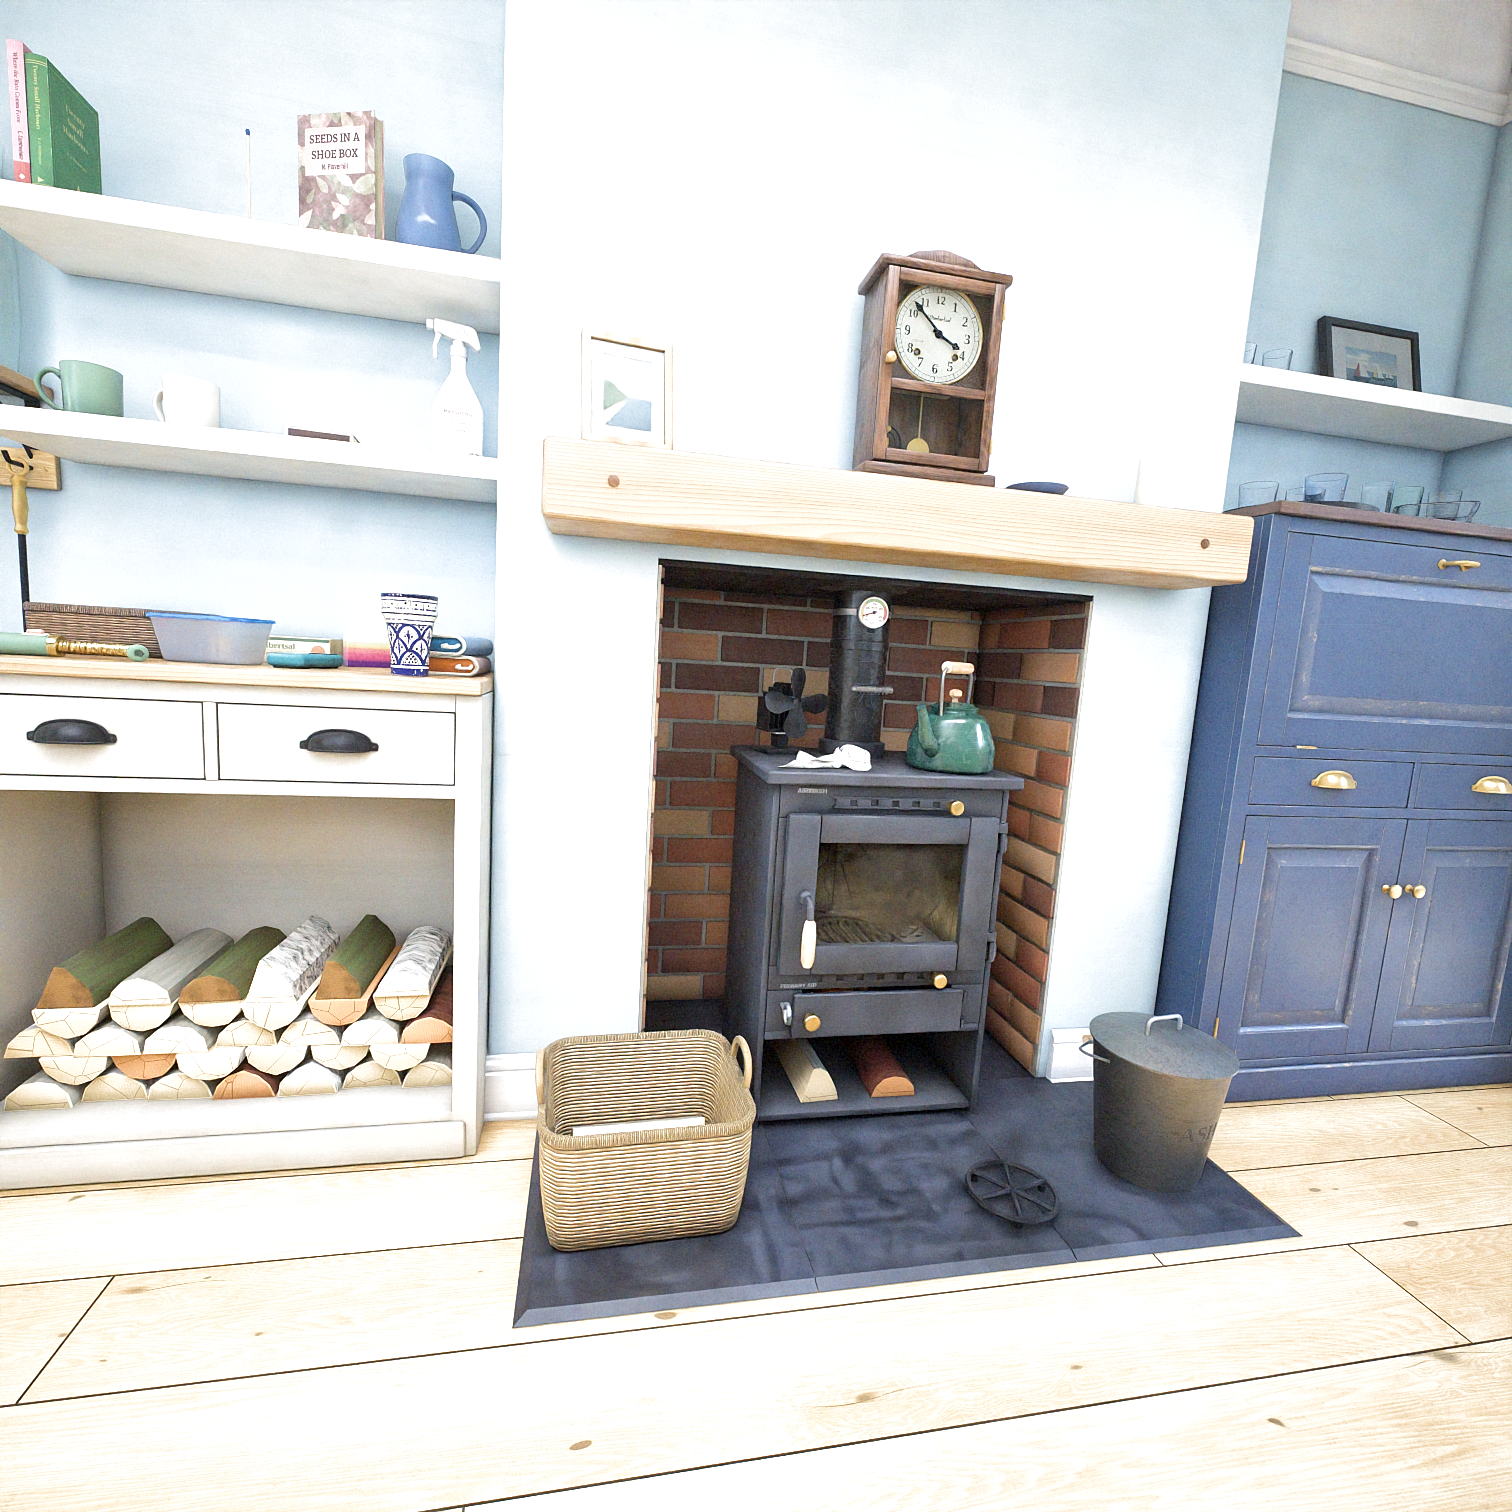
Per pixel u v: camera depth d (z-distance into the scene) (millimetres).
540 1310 1051
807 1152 1423
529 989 1476
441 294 1406
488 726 1350
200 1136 1274
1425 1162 1523
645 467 1208
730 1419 924
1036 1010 1742
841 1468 876
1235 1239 1273
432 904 1701
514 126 1268
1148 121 1481
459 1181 1304
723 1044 1413
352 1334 1007
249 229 1260
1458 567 1624
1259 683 1564
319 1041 1374
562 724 1419
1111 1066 1391
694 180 1334
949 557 1358
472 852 1297
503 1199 1268
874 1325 1069
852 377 1436
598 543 1387
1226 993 1659
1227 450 1614
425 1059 1427
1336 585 1577
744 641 1915
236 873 1611
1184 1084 1313
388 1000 1393
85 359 1442
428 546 1606
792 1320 1069
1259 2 1492
